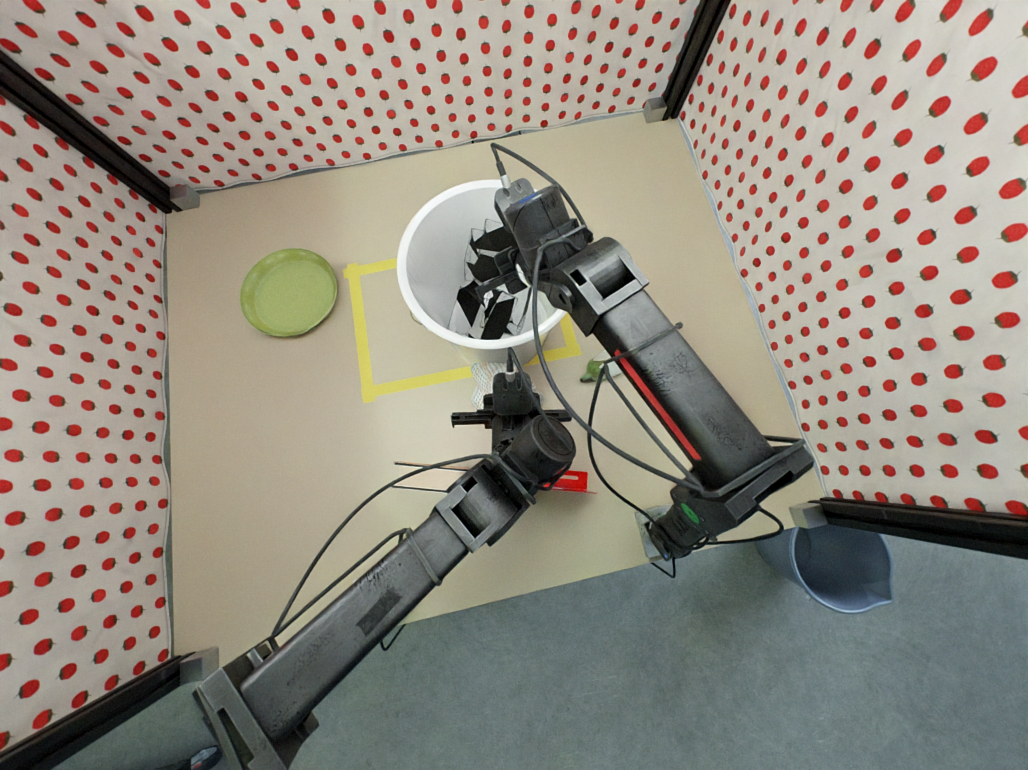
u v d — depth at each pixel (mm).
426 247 624
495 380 441
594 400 409
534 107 875
